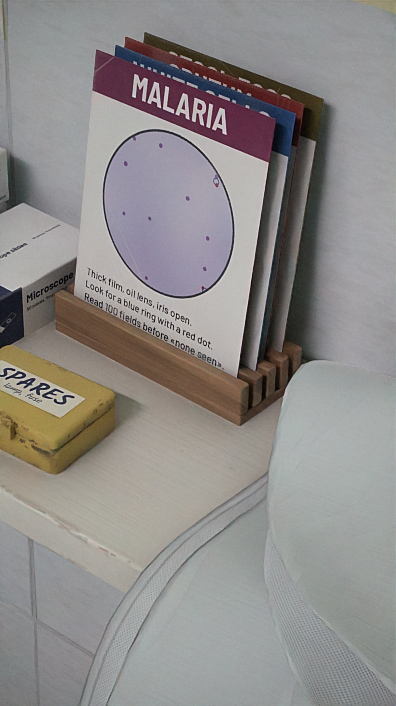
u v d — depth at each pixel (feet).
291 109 2.276
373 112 2.272
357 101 2.281
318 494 2.117
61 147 2.727
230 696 1.976
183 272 2.420
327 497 2.110
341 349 2.519
